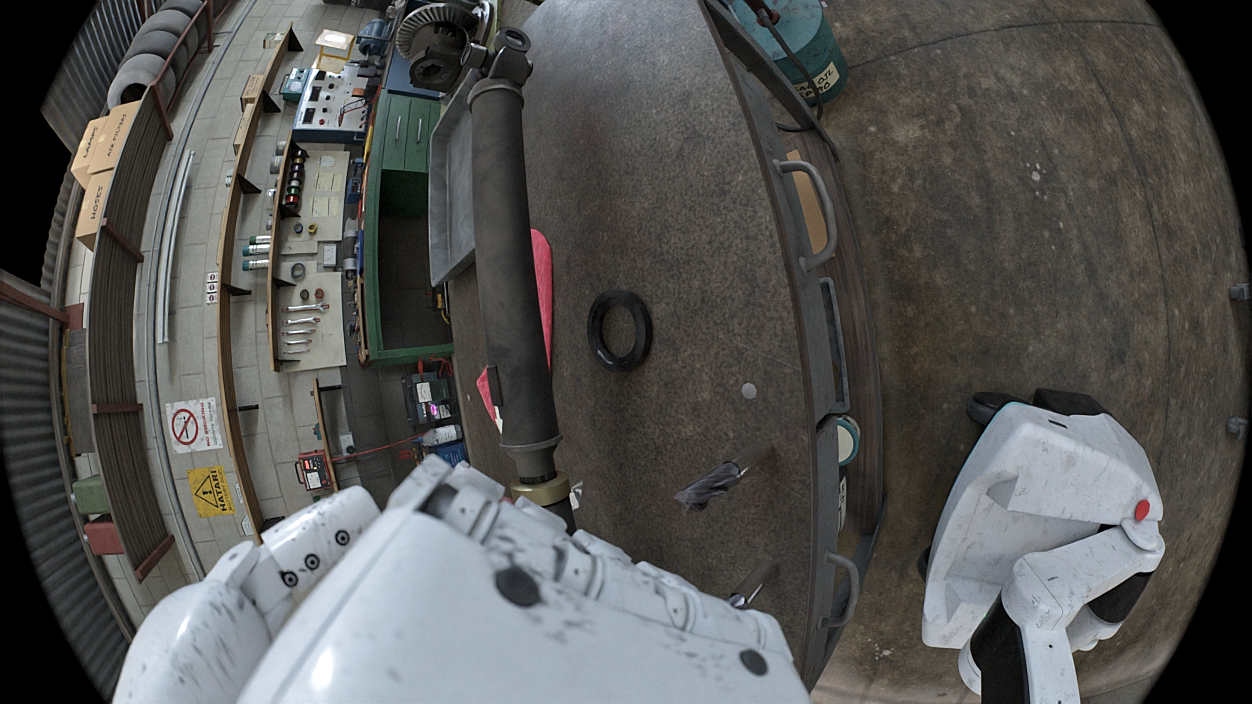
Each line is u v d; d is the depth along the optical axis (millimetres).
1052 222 426
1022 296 528
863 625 832
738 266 238
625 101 290
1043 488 302
